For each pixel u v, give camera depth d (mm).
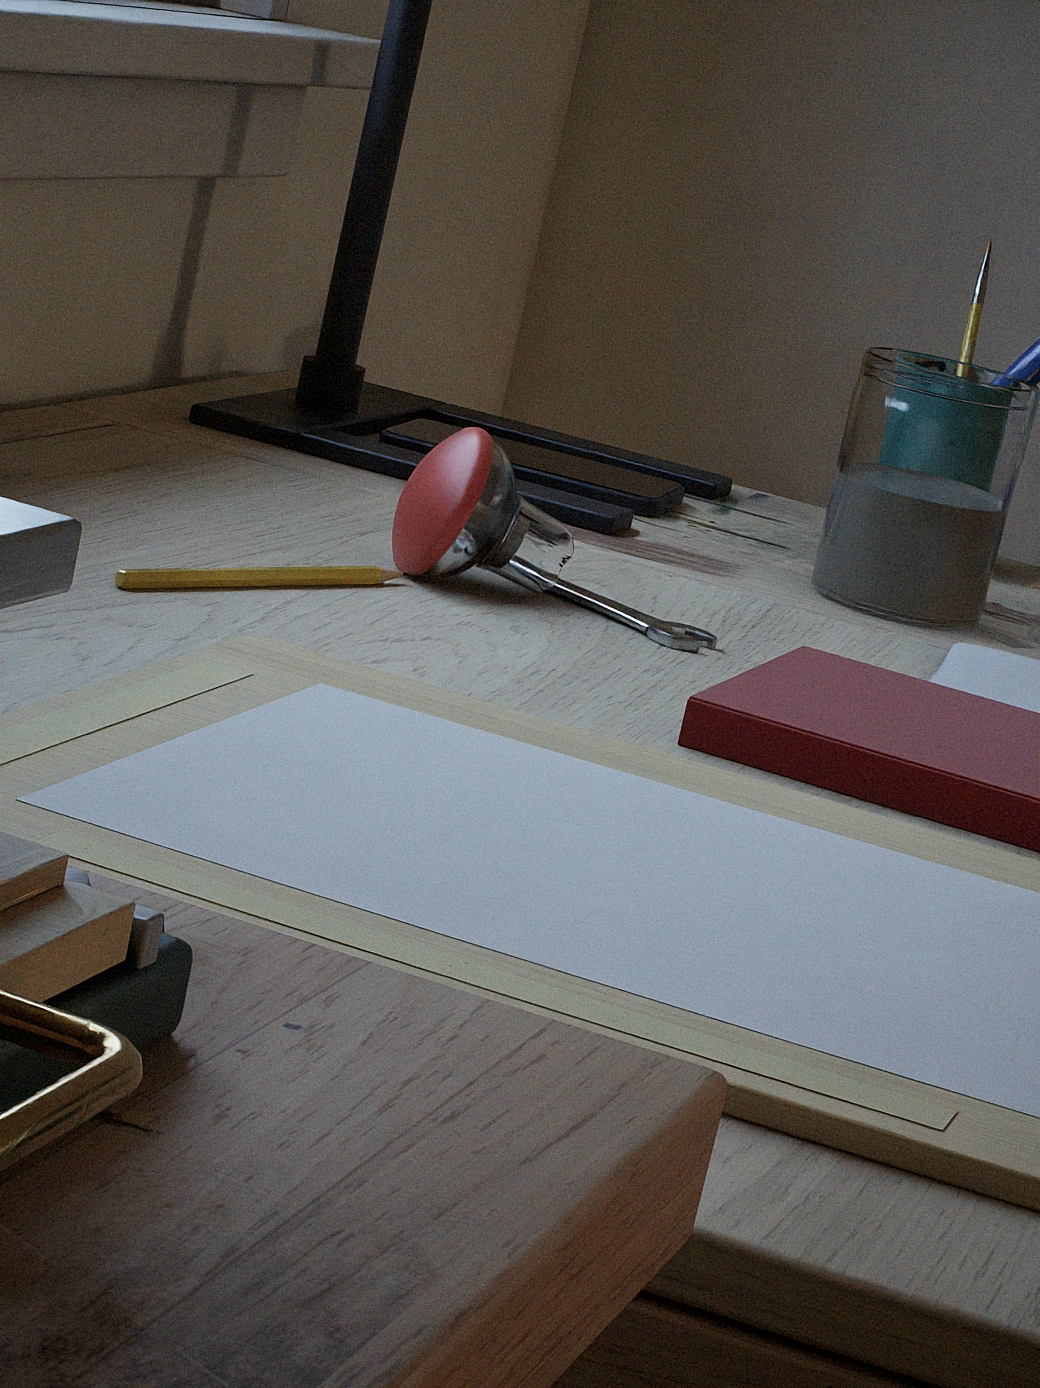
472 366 2327
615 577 1514
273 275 1942
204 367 1884
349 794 1023
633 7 2340
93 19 1500
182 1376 491
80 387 1736
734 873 1028
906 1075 869
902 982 952
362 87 1831
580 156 2369
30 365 1673
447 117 2141
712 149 2337
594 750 1146
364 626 1302
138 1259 529
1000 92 2264
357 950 876
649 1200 640
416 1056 653
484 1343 546
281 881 920
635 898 978
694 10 2326
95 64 1512
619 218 2366
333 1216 564
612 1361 768
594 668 1317
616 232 2368
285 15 1851
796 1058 865
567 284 2386
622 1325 766
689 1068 680
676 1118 651
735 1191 786
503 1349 560
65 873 598
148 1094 601
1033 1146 835
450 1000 691
